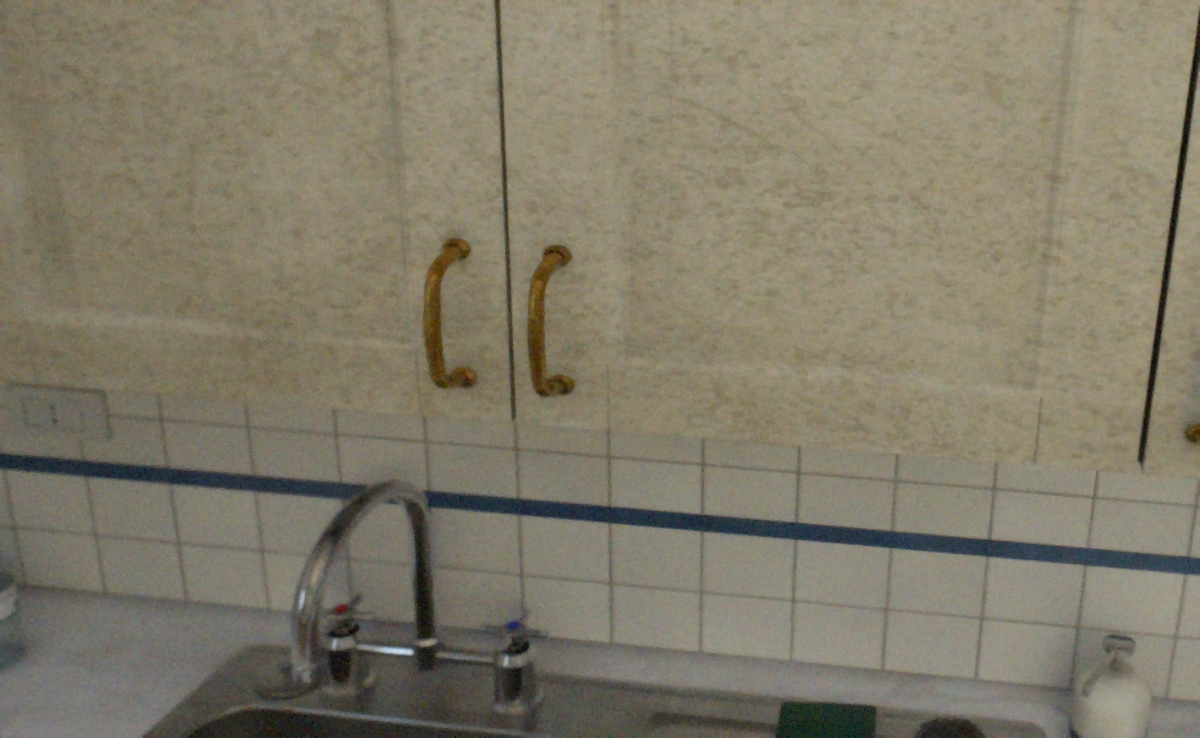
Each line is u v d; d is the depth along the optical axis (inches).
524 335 33.66
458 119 31.96
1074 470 47.05
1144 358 31.74
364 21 31.69
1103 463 32.79
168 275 34.46
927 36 29.92
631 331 33.58
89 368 35.67
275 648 50.68
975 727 45.86
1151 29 29.19
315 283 33.98
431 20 31.22
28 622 52.07
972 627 49.72
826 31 30.17
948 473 47.72
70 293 35.19
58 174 33.91
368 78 32.16
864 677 50.36
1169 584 48.07
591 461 49.44
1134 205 30.54
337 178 32.93
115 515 53.07
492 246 32.95
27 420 51.70
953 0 29.58
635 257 32.87
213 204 33.61
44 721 45.86
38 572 54.52
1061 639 49.40
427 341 32.01
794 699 48.58
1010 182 30.89
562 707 47.65
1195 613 48.32
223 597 53.73
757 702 48.35
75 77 32.93
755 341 33.10
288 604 53.43
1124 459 32.68
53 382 35.96
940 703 48.85
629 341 33.69
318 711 46.93
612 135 31.71
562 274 32.96
